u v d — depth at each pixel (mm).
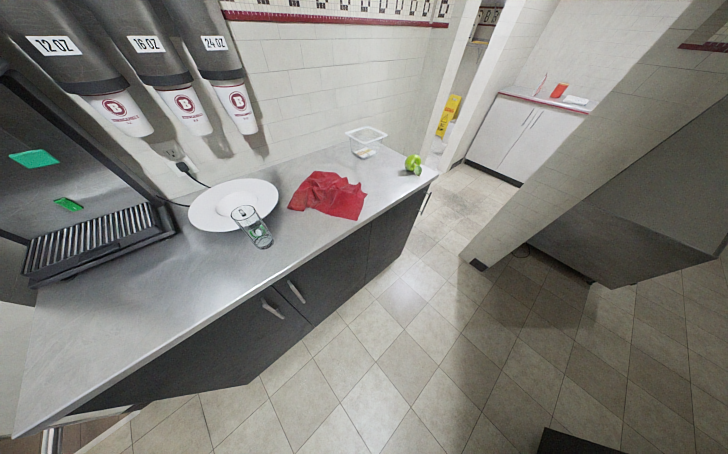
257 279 482
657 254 1140
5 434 579
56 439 748
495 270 1579
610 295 1475
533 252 1722
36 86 393
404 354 1157
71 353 366
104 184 481
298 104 758
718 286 1571
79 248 474
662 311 1408
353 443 908
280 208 658
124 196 520
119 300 434
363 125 1057
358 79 864
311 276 674
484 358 1161
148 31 360
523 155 2142
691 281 1592
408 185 781
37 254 429
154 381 459
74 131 406
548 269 1608
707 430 992
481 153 2454
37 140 383
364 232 746
